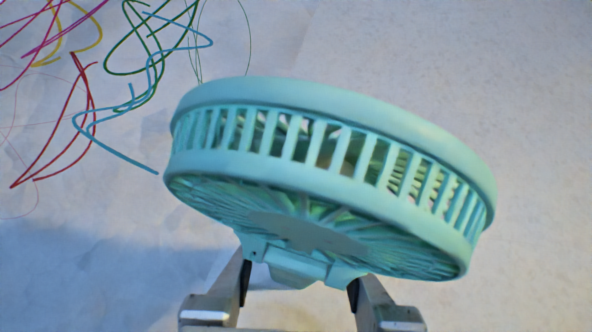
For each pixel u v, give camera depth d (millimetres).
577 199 294
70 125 296
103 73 313
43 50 318
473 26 347
